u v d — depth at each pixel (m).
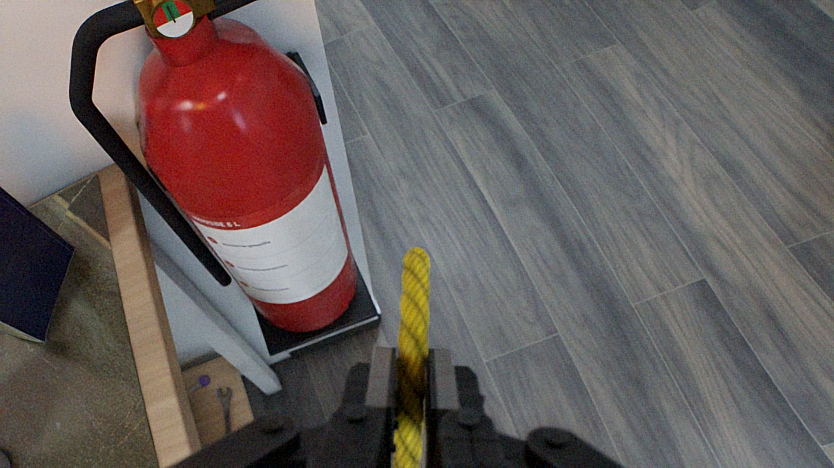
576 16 1.367
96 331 0.489
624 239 1.169
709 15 1.268
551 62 1.345
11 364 0.506
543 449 0.100
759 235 1.092
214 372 1.069
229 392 1.043
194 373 1.079
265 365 1.171
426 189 1.330
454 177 1.320
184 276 0.819
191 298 0.749
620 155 1.225
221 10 0.323
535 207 1.245
